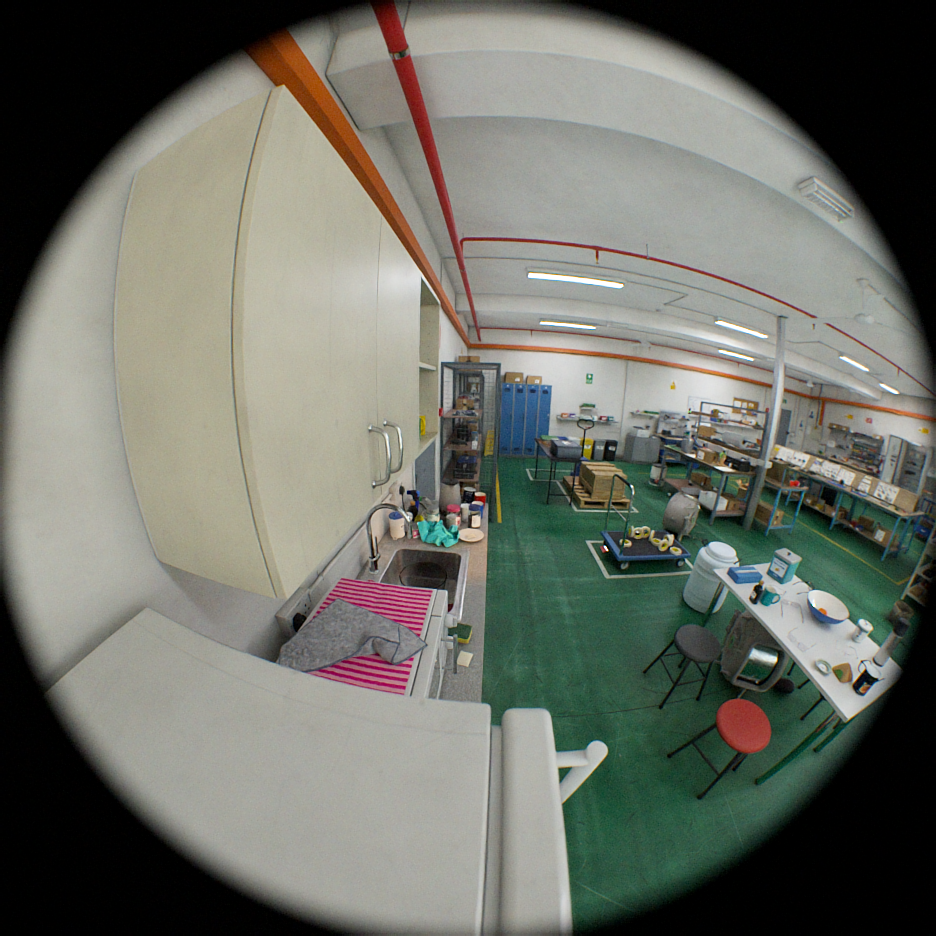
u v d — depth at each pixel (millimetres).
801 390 6192
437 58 422
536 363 6995
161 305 232
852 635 666
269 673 253
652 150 901
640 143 878
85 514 229
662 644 1781
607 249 2048
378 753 192
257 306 253
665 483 5524
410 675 548
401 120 718
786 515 3740
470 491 2064
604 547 2996
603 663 1704
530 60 416
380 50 387
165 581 372
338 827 121
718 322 3414
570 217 1826
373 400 630
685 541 3238
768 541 2997
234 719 188
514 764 190
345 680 512
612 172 1185
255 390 275
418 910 68
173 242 207
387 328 671
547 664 1746
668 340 5940
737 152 531
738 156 548
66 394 188
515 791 165
